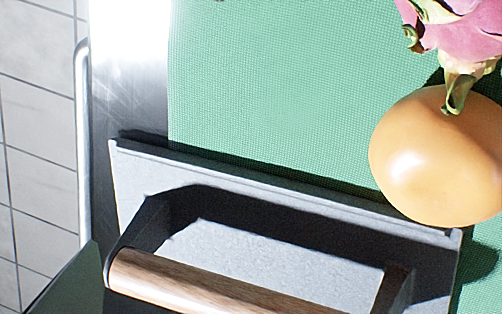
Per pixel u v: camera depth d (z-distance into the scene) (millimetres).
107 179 529
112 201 539
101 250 571
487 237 434
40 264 2211
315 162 453
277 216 476
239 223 492
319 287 495
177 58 450
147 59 461
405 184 373
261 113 448
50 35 1743
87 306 116
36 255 2196
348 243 466
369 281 476
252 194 475
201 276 457
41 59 1792
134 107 485
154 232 503
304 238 478
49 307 108
